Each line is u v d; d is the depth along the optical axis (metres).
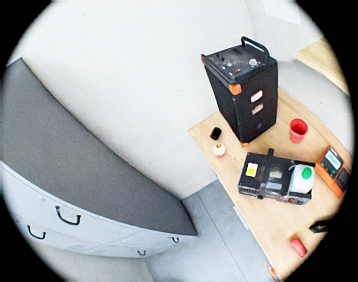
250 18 0.649
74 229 0.494
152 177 1.220
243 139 0.737
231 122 0.780
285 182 0.501
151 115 0.864
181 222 1.225
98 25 0.479
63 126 0.560
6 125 0.255
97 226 0.525
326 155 0.497
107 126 0.802
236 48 0.634
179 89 0.823
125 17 0.500
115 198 0.642
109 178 0.700
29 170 0.293
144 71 0.693
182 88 0.825
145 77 0.715
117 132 0.849
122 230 0.621
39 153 0.363
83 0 0.373
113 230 0.594
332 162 0.462
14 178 0.245
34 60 0.430
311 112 0.637
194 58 0.735
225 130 0.905
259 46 0.497
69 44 0.475
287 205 0.538
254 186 0.554
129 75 0.679
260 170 0.578
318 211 0.433
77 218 0.422
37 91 0.459
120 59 0.615
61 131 0.532
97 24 0.474
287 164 0.534
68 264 0.615
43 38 0.394
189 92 0.857
